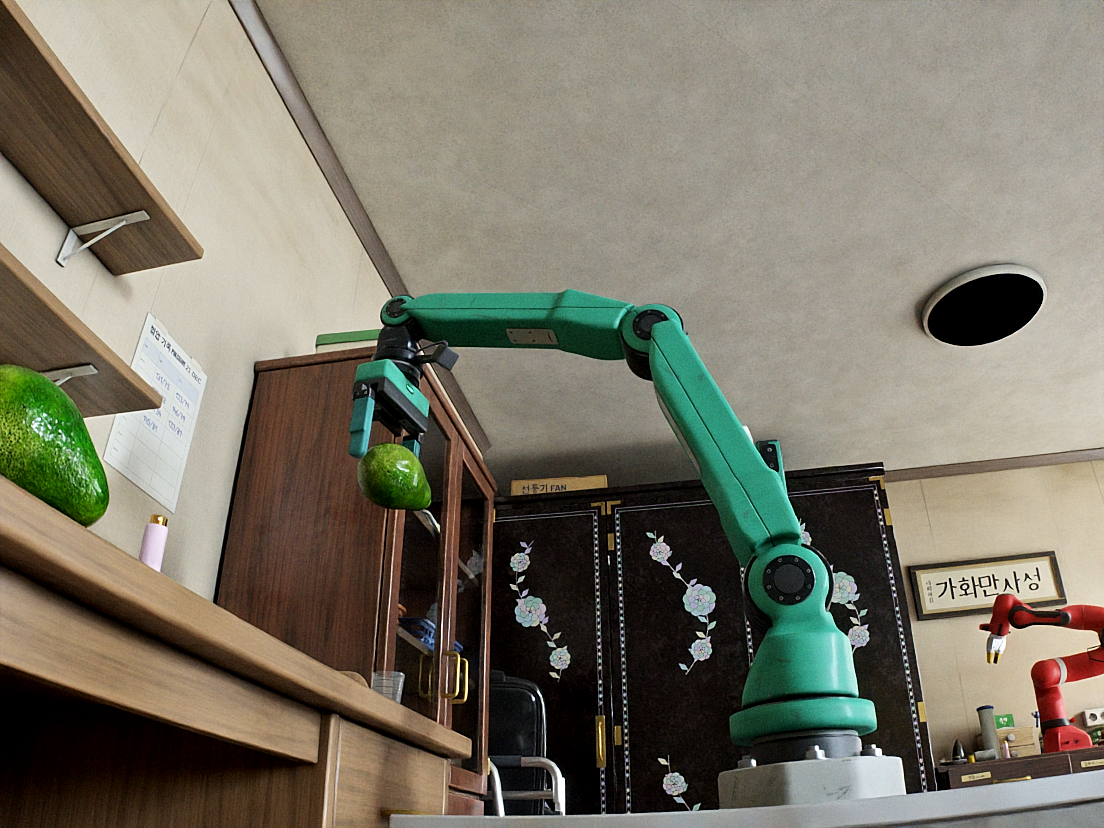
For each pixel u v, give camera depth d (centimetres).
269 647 64.3
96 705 85.5
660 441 366.7
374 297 251.8
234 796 77.7
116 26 129.9
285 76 192.8
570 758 304.2
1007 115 202.6
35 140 101.5
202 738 81.4
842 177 226.2
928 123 207.0
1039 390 328.6
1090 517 365.4
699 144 216.9
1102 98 194.7
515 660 327.5
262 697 69.6
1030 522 371.1
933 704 341.2
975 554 369.8
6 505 38.6
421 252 255.5
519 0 178.1
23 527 39.7
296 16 179.6
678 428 89.8
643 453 376.9
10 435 39.9
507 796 194.8
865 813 43.3
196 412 150.0
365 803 84.9
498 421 350.1
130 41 134.0
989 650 329.0
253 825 75.9
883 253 254.7
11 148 102.4
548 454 377.2
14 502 39.2
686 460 383.4
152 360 137.4
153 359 137.7
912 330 291.7
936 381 322.7
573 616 332.1
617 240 251.3
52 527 41.9
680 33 185.9
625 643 322.5
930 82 195.0
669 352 91.6
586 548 345.6
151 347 137.4
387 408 100.8
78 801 80.1
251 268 176.2
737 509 80.3
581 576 339.9
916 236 247.1
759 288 271.6
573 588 338.0
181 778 79.6
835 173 224.9
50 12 112.9
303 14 179.2
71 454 42.9
